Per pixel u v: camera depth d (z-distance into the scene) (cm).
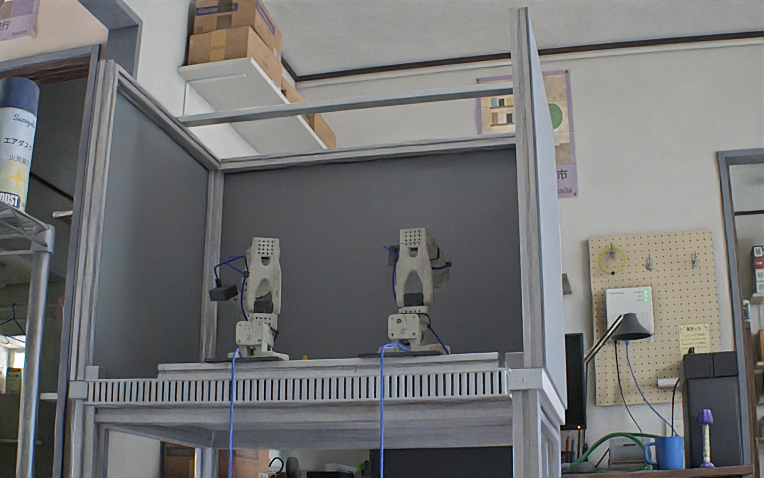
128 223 198.3
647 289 326.9
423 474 217.5
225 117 217.9
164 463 258.3
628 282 333.4
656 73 354.4
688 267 329.3
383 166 234.0
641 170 345.5
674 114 348.1
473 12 341.9
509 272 219.1
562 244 345.4
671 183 341.2
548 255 172.6
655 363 323.0
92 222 179.3
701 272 327.6
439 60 377.4
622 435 295.2
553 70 365.3
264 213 238.1
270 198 238.9
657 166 344.3
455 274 222.0
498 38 360.3
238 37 284.9
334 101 211.9
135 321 198.3
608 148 351.0
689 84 349.8
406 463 219.2
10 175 126.7
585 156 352.4
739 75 345.7
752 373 496.3
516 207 223.0
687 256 330.4
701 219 334.7
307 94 389.5
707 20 341.8
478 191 226.4
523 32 169.0
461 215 225.7
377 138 375.9
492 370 150.3
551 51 366.4
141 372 199.1
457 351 216.8
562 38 359.2
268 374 163.6
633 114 352.2
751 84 343.5
